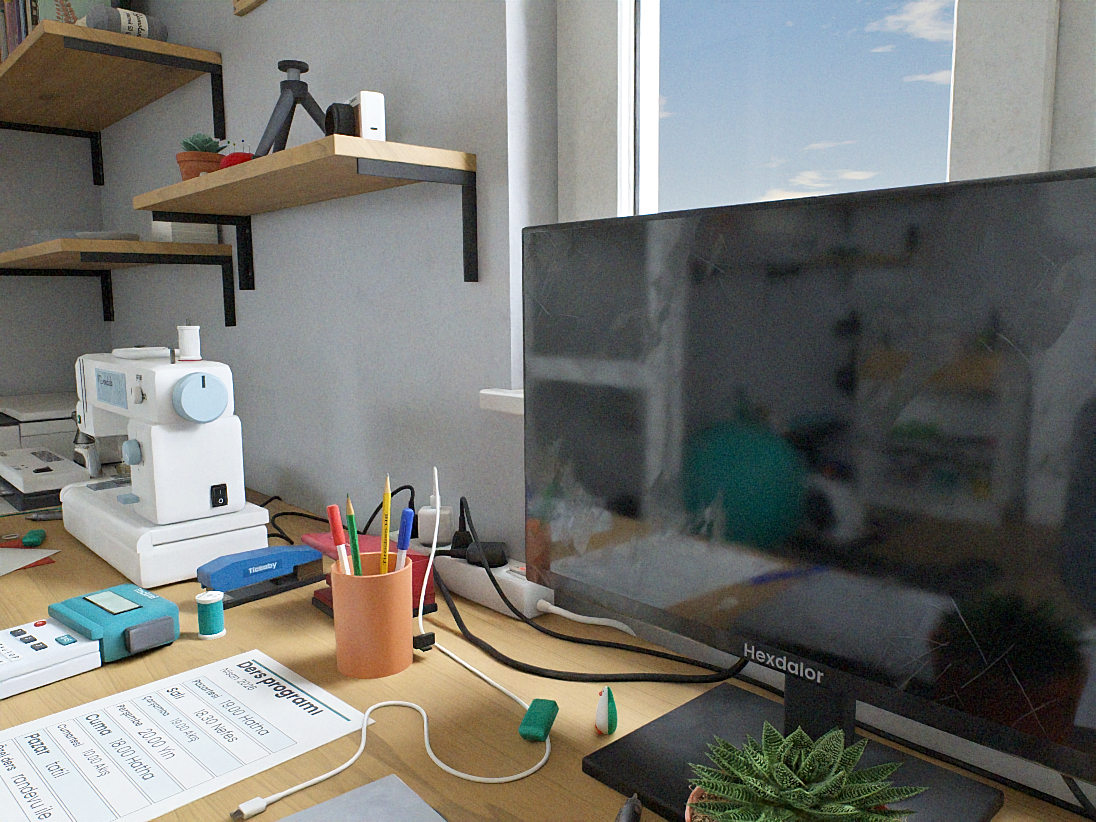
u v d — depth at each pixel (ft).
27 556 3.732
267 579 3.207
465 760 2.061
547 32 3.371
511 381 3.407
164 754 2.092
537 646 2.738
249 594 3.174
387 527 2.677
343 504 4.561
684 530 2.039
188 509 3.356
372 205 4.058
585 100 3.229
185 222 4.878
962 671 1.573
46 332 7.118
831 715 1.945
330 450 4.613
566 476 2.334
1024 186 1.419
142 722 2.253
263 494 4.943
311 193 4.075
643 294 2.065
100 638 2.590
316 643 2.777
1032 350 1.433
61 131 6.986
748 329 1.851
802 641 1.824
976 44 2.185
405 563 2.653
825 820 1.241
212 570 3.057
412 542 3.455
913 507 1.613
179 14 5.619
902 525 1.633
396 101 3.825
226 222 5.041
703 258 1.922
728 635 1.974
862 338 1.658
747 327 1.852
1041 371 1.426
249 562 3.142
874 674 1.706
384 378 4.126
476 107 3.407
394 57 3.803
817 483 1.761
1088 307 1.366
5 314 6.903
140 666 2.610
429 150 3.270
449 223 3.615
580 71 3.234
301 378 4.790
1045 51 2.070
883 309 1.620
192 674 2.543
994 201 1.456
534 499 2.445
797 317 1.759
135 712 2.309
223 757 2.076
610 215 3.190
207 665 2.606
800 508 1.797
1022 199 1.423
